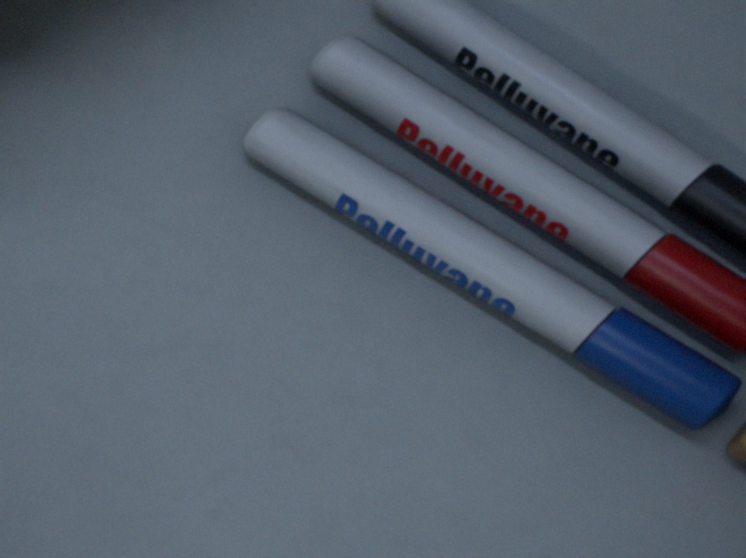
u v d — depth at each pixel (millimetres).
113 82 402
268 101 405
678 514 367
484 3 427
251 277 382
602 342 367
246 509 356
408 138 395
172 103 401
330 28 417
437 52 412
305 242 388
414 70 414
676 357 365
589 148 399
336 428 367
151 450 359
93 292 375
